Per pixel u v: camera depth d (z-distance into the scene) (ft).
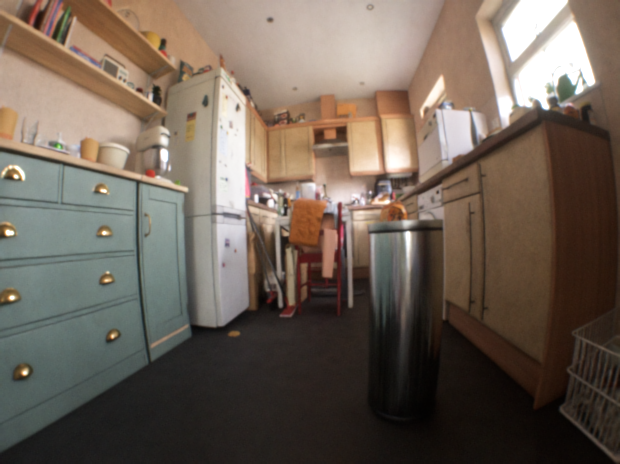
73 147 2.316
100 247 2.724
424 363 2.287
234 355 4.292
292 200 8.176
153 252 4.036
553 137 1.595
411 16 6.863
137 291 3.508
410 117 11.537
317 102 13.630
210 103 5.518
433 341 2.317
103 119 3.715
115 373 2.732
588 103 1.532
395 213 2.515
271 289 7.580
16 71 1.346
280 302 7.521
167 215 4.507
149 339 3.673
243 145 7.137
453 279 4.423
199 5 5.988
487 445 1.546
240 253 6.775
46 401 1.366
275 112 13.183
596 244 1.451
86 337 2.279
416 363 2.287
